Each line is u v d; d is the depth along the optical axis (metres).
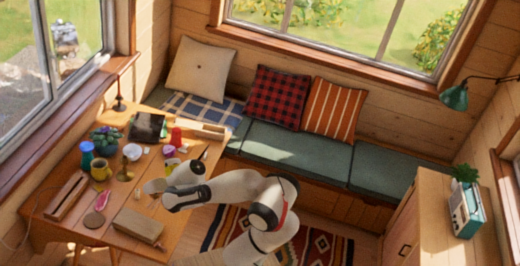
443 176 2.659
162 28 3.167
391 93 3.187
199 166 1.687
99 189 2.207
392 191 2.974
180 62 3.291
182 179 1.703
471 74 2.943
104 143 2.285
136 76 2.970
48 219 2.036
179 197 1.595
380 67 3.177
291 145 3.142
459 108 2.468
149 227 2.057
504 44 2.763
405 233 2.613
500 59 2.828
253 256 1.605
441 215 2.415
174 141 2.488
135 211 2.109
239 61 3.345
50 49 2.099
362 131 3.454
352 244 3.170
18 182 1.921
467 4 2.778
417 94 3.138
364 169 3.083
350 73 3.155
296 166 3.002
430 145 3.373
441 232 2.323
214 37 3.272
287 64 3.258
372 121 3.374
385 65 3.161
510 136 2.544
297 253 3.039
